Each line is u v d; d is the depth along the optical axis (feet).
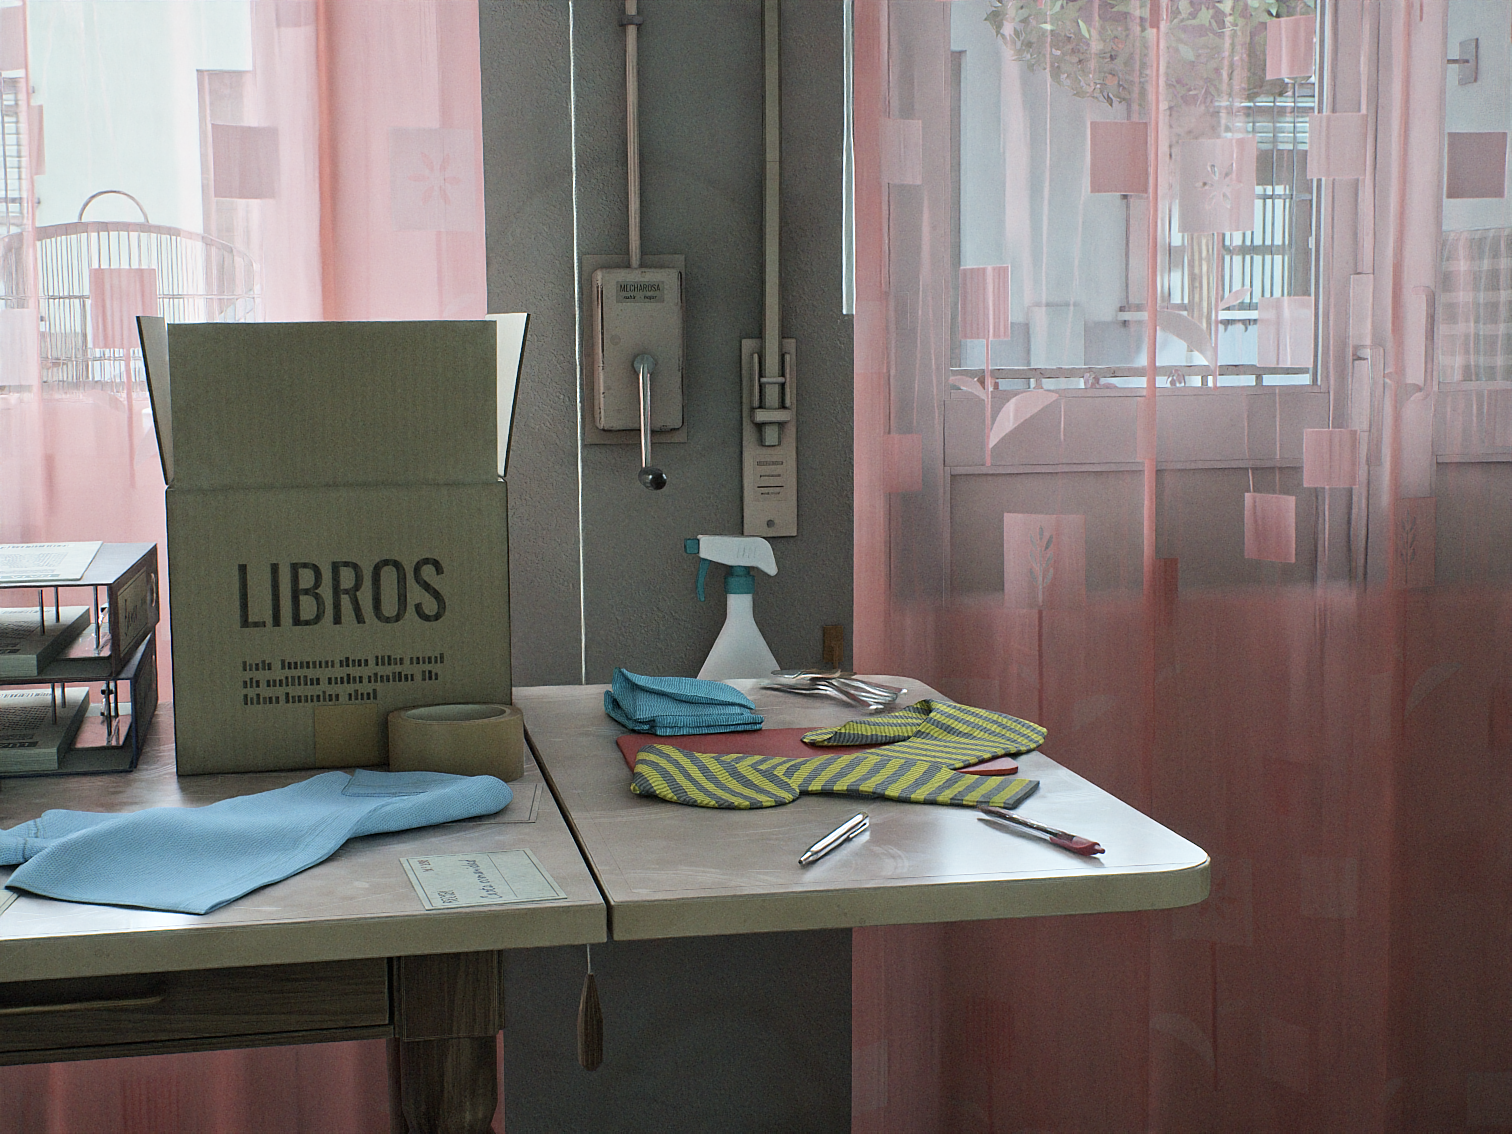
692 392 7.745
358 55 6.786
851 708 6.452
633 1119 7.991
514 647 7.722
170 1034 4.466
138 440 6.718
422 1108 4.600
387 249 6.853
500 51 7.492
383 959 4.533
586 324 7.635
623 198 7.625
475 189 6.989
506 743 5.424
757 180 7.708
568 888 4.415
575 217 7.042
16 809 5.195
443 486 5.615
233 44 7.639
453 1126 4.600
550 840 4.825
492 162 7.527
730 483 7.806
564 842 4.805
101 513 6.711
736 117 7.670
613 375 7.520
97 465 6.695
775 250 7.652
